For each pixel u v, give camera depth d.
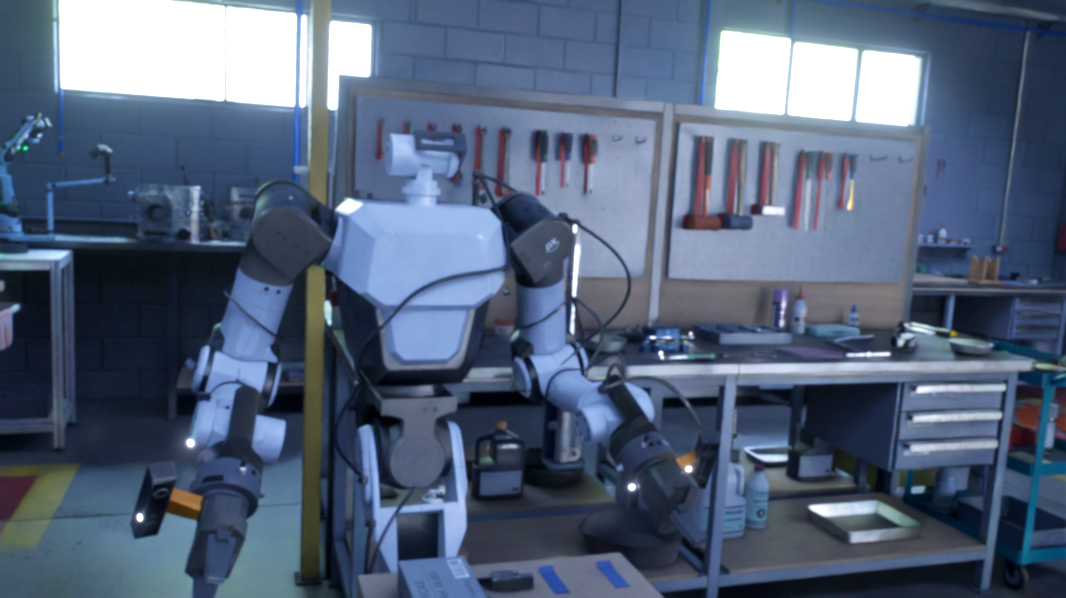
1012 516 3.744
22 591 2.931
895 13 6.628
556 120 3.125
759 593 3.219
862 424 3.255
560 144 3.140
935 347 3.337
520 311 1.648
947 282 6.329
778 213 3.366
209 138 5.278
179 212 4.768
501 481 3.464
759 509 3.310
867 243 3.614
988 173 7.117
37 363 5.167
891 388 3.112
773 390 6.564
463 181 3.054
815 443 3.896
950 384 3.105
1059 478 4.802
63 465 4.138
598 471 4.057
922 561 3.210
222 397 1.309
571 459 2.587
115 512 3.626
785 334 3.211
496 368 2.544
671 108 3.277
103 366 5.281
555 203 3.170
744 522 3.254
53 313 4.221
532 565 1.296
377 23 5.504
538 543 3.083
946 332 4.086
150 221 4.651
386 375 1.449
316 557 3.104
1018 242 7.321
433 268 1.417
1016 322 6.515
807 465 3.902
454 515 1.505
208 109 5.249
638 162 3.246
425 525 1.525
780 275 3.508
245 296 1.426
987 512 3.293
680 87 6.171
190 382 5.017
